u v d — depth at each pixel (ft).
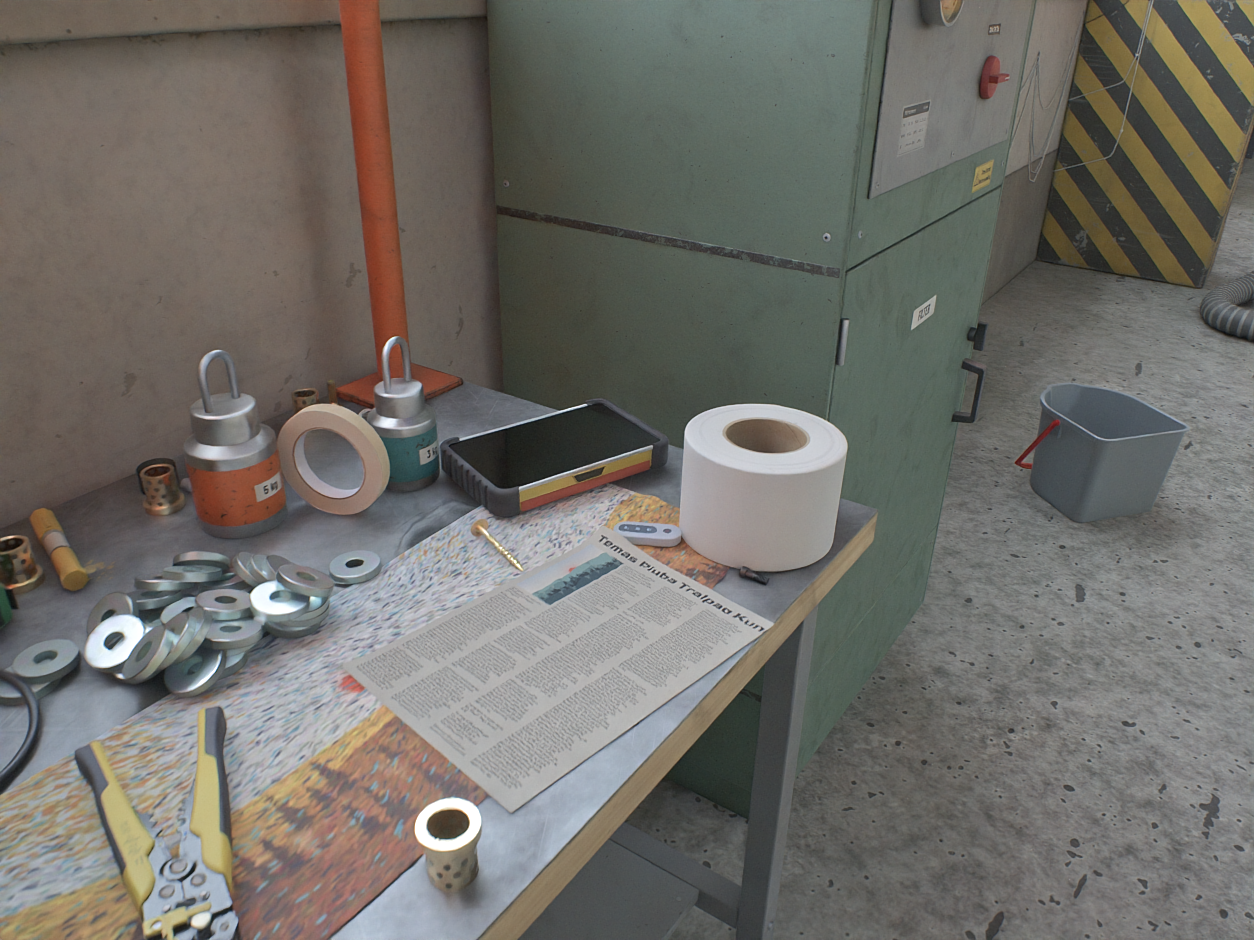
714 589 2.898
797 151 3.701
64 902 1.887
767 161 3.786
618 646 2.639
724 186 3.935
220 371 3.821
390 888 1.943
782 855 4.102
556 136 4.313
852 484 4.651
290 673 2.519
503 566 2.981
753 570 2.976
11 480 3.254
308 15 3.569
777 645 2.841
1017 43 4.879
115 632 2.523
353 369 4.397
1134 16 13.965
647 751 2.298
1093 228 15.377
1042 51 12.855
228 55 3.474
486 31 4.486
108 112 3.181
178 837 2.038
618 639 2.666
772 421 3.145
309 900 1.908
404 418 3.300
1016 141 12.994
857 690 5.907
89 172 3.185
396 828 2.073
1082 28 14.439
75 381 3.345
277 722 2.356
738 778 5.227
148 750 2.262
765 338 4.096
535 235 4.599
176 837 2.037
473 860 1.940
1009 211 13.727
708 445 2.957
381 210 3.774
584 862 2.152
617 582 2.910
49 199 3.104
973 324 5.769
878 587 5.624
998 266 14.078
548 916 4.214
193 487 3.062
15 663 2.457
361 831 2.064
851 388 4.250
